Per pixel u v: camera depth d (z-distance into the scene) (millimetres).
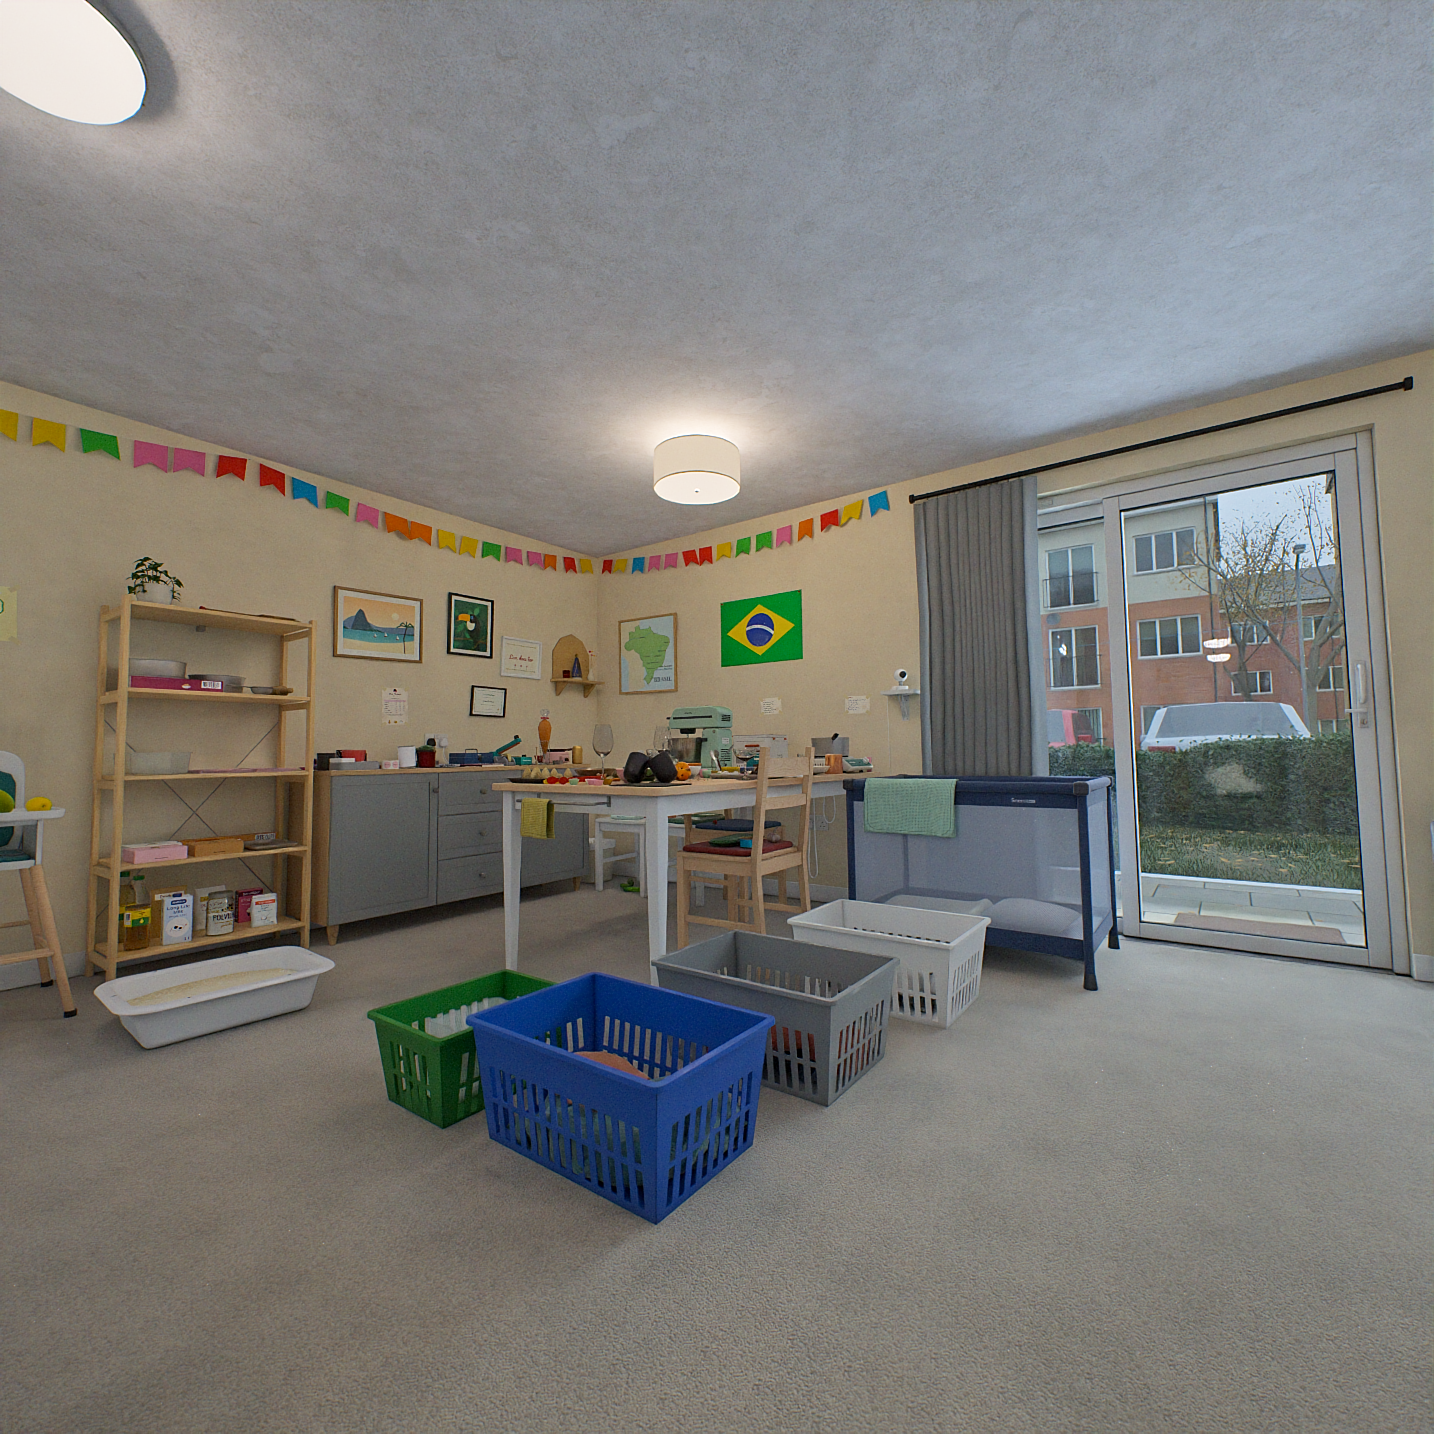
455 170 1744
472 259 2058
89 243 1976
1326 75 1524
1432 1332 1019
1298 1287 1107
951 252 2053
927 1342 1013
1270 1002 2337
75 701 2814
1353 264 2125
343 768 3237
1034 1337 1019
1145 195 1850
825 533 4070
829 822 3876
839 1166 1444
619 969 2780
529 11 1373
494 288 2187
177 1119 1665
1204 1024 2159
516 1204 1335
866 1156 1479
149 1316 1077
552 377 2708
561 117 1603
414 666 3997
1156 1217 1276
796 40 1436
